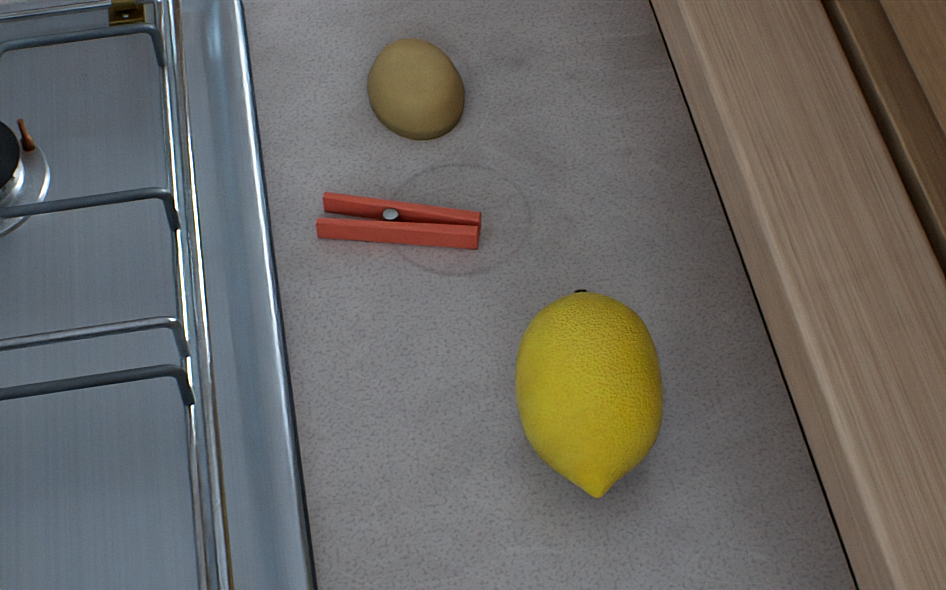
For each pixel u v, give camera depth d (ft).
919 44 1.915
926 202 1.967
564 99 2.503
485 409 2.155
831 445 1.794
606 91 2.512
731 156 2.035
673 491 2.074
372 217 2.353
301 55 2.571
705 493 2.071
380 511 2.062
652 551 2.021
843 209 1.954
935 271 1.894
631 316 2.030
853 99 2.066
